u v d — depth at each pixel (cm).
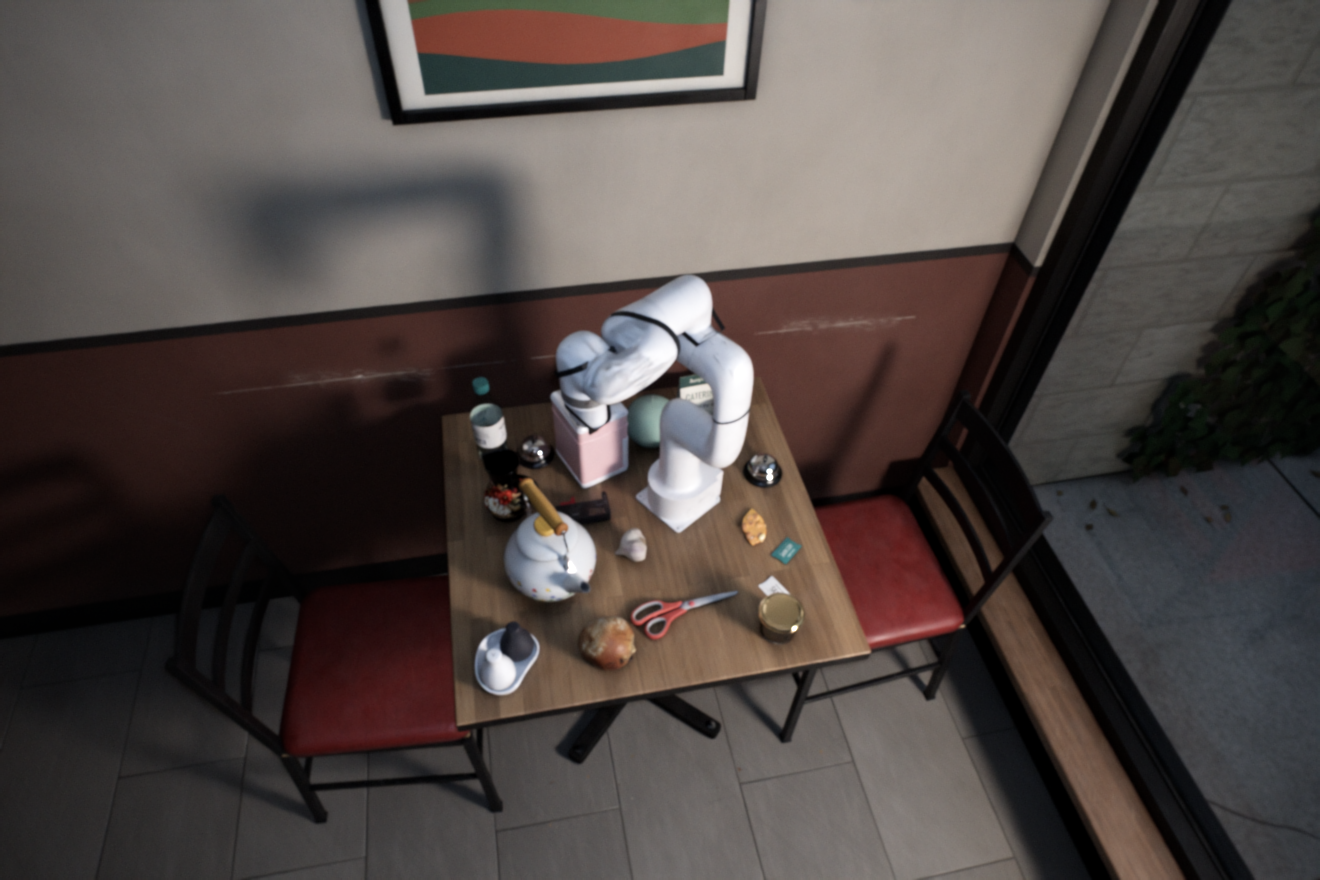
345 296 171.4
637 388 124.6
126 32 127.8
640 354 121.9
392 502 222.0
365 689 175.6
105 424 183.3
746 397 140.6
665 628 155.0
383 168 152.6
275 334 174.8
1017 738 221.1
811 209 178.7
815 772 213.7
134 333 167.7
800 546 169.4
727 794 209.4
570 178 161.8
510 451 164.5
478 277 174.6
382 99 143.3
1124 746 184.7
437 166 154.4
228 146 143.9
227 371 179.4
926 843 202.8
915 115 166.5
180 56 131.8
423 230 163.8
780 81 155.5
